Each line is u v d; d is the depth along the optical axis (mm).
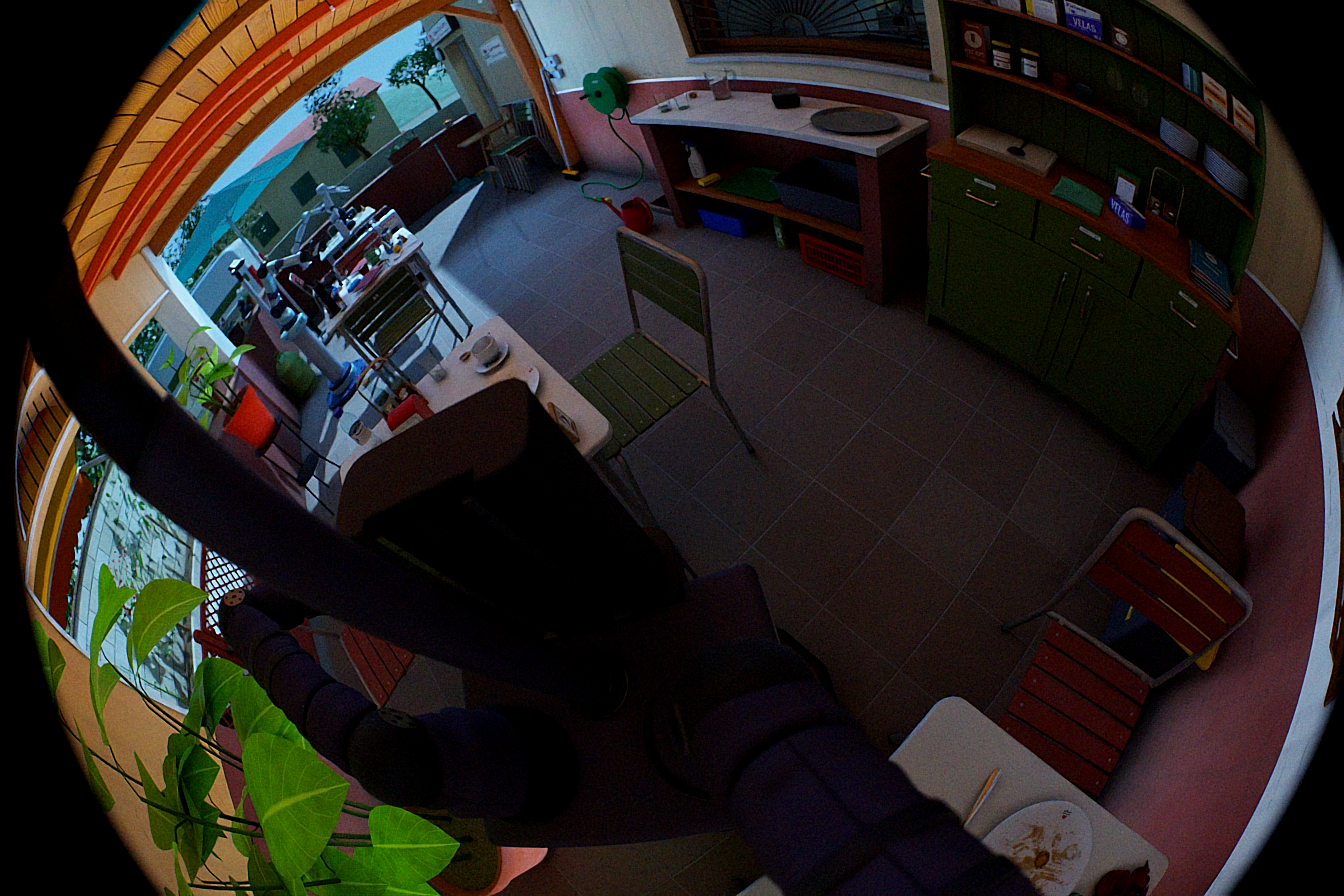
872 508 1618
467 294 3218
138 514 2209
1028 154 1087
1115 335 1109
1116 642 975
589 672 492
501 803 414
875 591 1473
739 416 1961
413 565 403
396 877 532
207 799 493
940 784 568
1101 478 1377
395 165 4383
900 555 1507
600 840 445
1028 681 822
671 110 2081
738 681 306
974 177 1177
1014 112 1100
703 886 1095
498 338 1431
